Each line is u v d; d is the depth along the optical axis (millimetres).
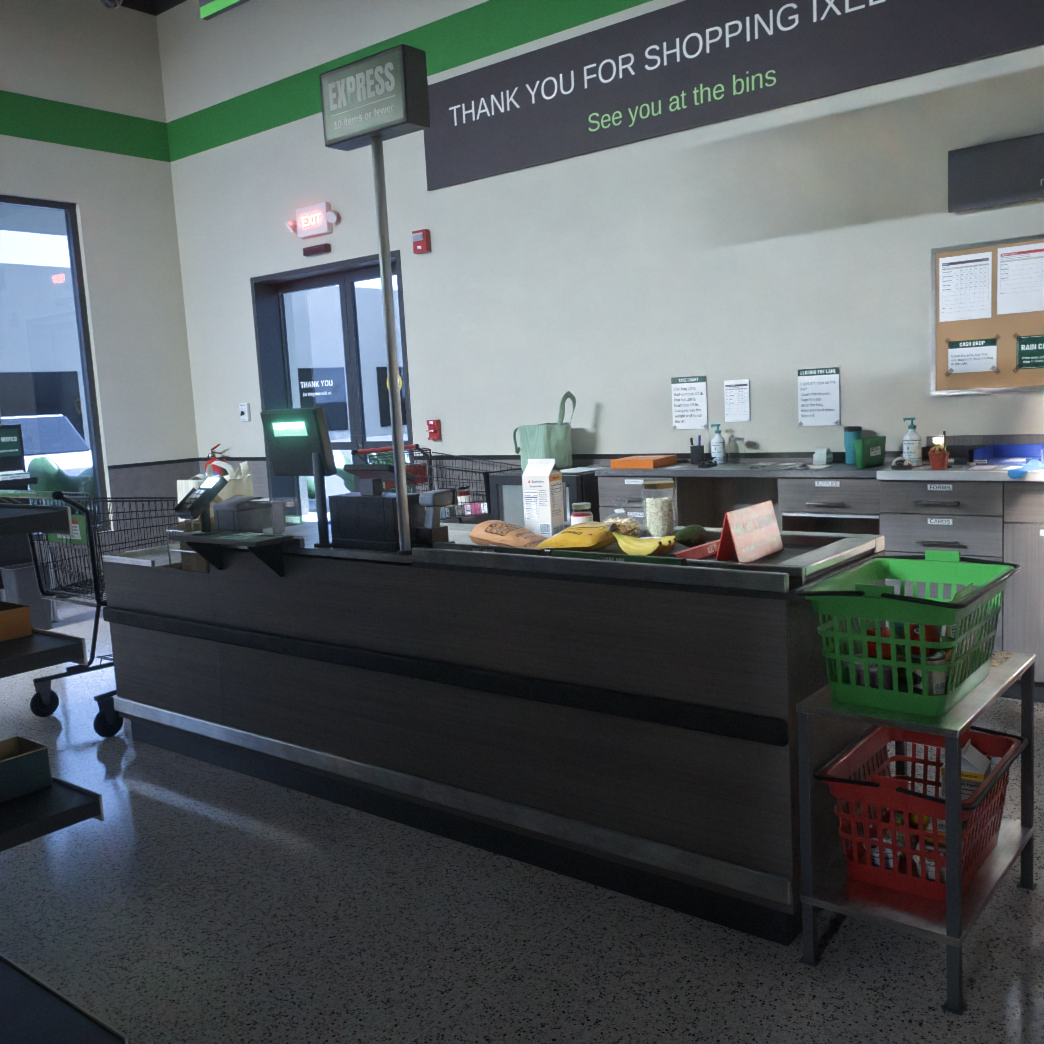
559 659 2623
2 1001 1473
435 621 2892
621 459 5318
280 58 7079
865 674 2152
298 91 7004
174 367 8131
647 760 2490
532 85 5754
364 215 6765
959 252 4443
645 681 2463
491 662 2775
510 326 6111
